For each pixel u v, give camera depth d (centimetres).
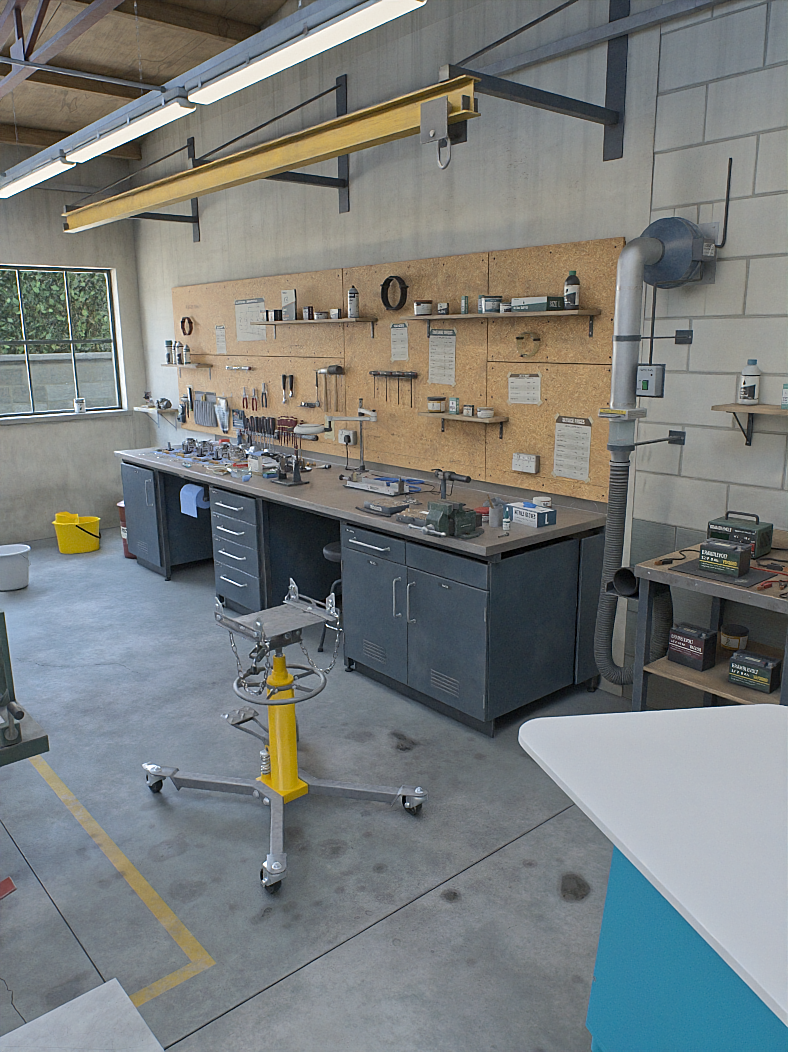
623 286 306.9
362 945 237.0
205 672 431.2
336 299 513.0
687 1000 162.3
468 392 437.7
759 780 159.7
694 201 328.8
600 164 358.7
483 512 368.8
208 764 338.4
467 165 417.5
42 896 259.2
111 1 356.9
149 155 682.9
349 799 311.7
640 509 371.3
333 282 512.6
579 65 358.7
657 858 130.6
